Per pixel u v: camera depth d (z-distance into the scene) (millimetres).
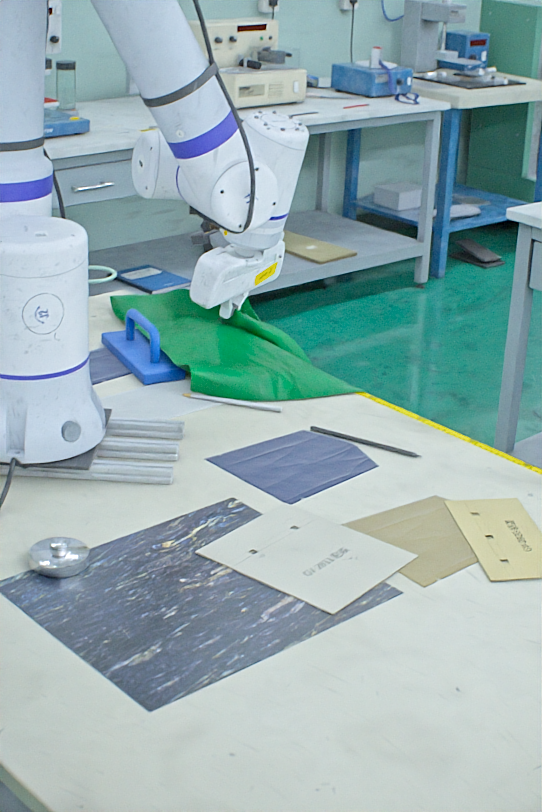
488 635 1351
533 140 6019
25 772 1106
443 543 1533
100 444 1708
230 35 4673
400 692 1249
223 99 1659
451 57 5553
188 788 1100
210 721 1193
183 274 4661
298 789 1106
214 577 1438
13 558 1455
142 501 1603
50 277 1562
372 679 1268
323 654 1306
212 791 1098
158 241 5053
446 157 5240
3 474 1653
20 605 1361
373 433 1828
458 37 5747
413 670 1286
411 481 1690
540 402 4205
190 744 1158
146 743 1156
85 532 1521
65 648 1293
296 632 1341
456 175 6172
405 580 1452
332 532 1544
